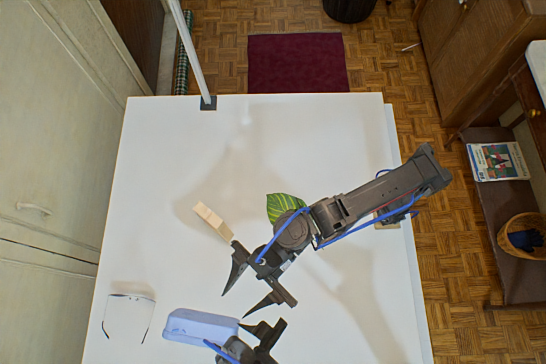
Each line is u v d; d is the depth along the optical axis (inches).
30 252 35.74
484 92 68.83
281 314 39.04
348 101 49.68
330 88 85.60
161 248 41.76
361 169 45.72
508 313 66.56
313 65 88.23
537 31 54.02
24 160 35.41
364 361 37.28
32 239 36.10
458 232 72.47
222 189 44.61
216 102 49.05
